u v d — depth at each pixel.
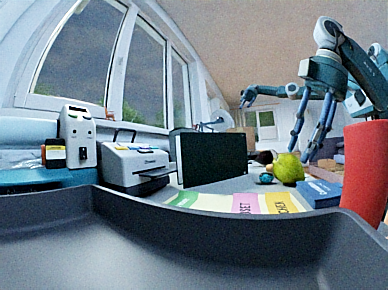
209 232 0.078
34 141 0.161
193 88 1.762
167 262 0.080
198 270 0.070
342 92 0.107
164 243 0.094
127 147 0.279
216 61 2.070
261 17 0.978
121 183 0.219
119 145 0.271
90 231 0.109
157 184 0.299
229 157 0.378
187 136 0.326
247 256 0.064
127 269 0.066
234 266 0.065
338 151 1.847
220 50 1.762
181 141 0.318
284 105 3.798
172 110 1.212
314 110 3.245
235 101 4.221
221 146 0.367
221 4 0.893
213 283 0.056
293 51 1.462
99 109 0.539
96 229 0.116
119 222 0.125
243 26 1.206
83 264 0.056
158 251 0.092
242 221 0.070
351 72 0.092
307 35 0.967
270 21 1.001
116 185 0.235
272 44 1.446
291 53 1.530
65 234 0.086
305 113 3.287
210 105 2.935
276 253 0.055
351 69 0.085
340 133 2.692
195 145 0.333
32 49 0.158
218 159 0.360
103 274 0.054
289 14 0.752
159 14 0.884
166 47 1.216
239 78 2.672
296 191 0.190
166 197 0.255
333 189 0.114
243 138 0.408
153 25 0.971
